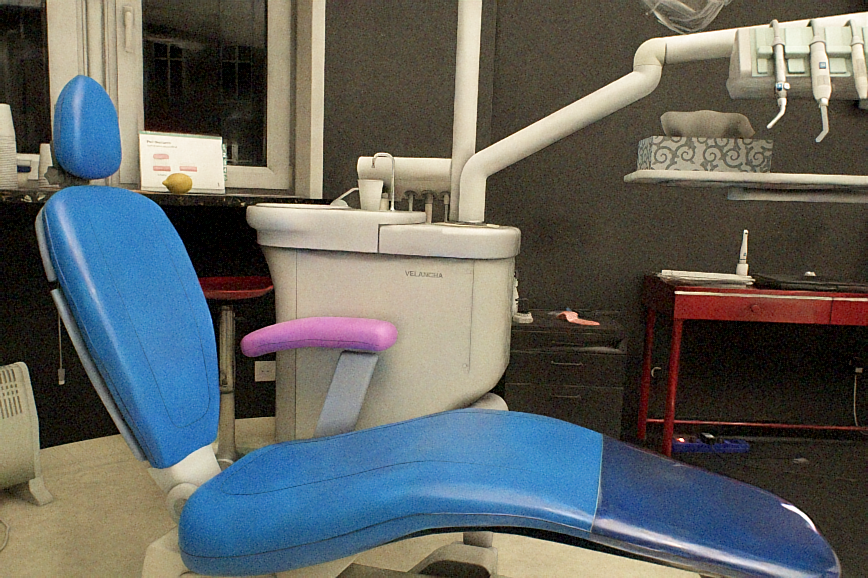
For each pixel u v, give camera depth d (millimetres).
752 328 3076
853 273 3040
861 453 3024
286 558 1179
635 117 2952
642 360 3098
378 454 1336
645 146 1443
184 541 1253
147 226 1552
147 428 1377
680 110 2947
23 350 2378
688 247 3028
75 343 1339
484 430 1359
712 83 2931
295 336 1670
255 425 2890
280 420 1895
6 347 2337
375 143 2570
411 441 1355
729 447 2962
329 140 2569
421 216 1883
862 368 3056
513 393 2661
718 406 3126
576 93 2939
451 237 1667
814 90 1180
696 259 3035
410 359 1752
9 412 2194
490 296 1706
